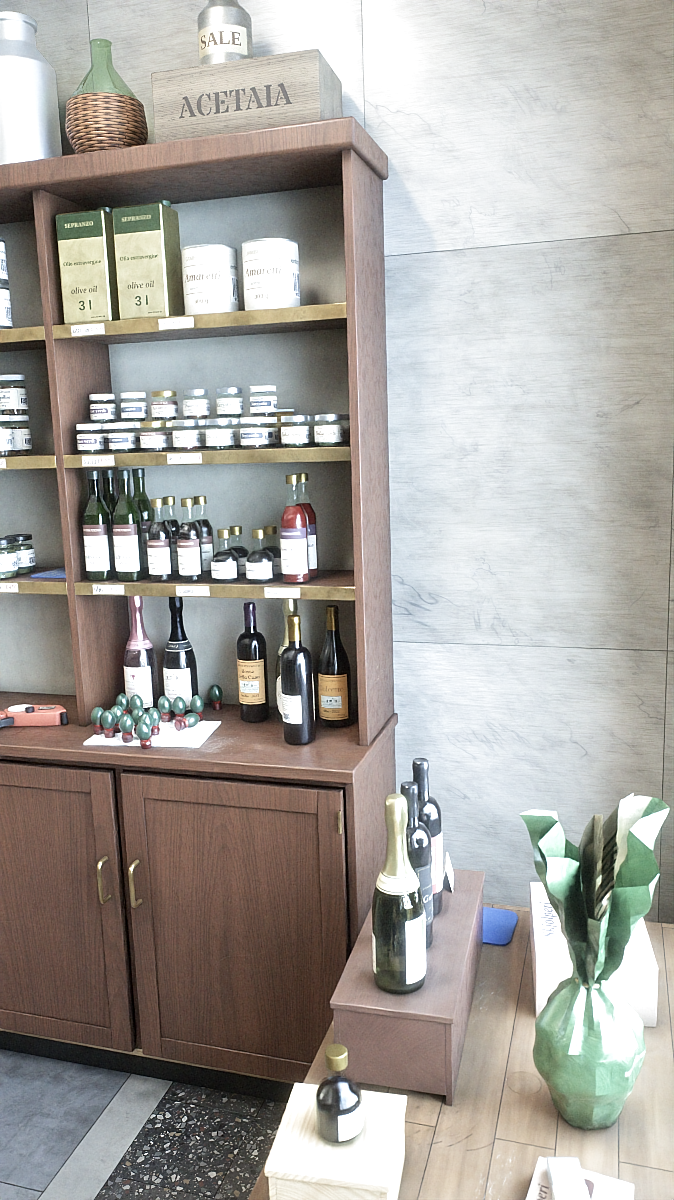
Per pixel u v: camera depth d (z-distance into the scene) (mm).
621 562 2156
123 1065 2402
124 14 2257
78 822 2233
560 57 1998
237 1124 2211
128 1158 2118
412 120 2110
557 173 2042
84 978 2316
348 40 2117
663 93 1954
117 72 2288
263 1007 2177
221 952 2182
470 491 2227
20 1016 2394
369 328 2062
